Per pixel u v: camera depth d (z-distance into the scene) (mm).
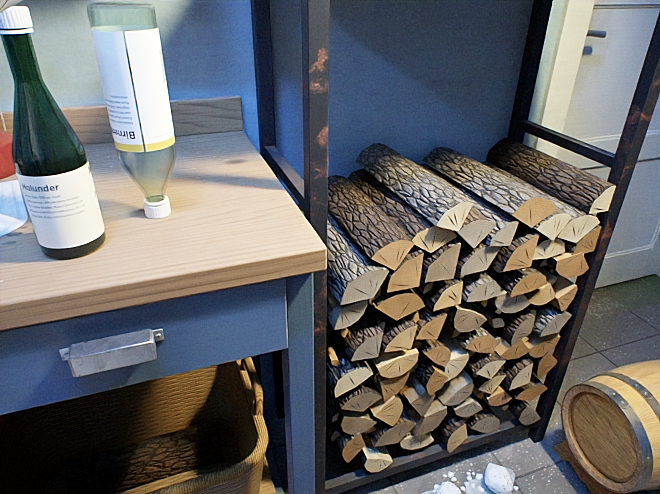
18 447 1017
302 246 598
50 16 830
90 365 541
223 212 678
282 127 1063
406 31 1058
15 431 1016
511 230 938
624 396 1079
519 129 1220
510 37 1153
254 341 639
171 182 770
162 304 566
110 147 915
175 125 965
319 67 657
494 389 1184
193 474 1117
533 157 1139
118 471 1068
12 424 1010
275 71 1002
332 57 1029
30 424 1050
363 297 881
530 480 1260
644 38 1498
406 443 1166
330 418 1065
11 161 781
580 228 1006
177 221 653
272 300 618
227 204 701
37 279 529
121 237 613
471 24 1103
